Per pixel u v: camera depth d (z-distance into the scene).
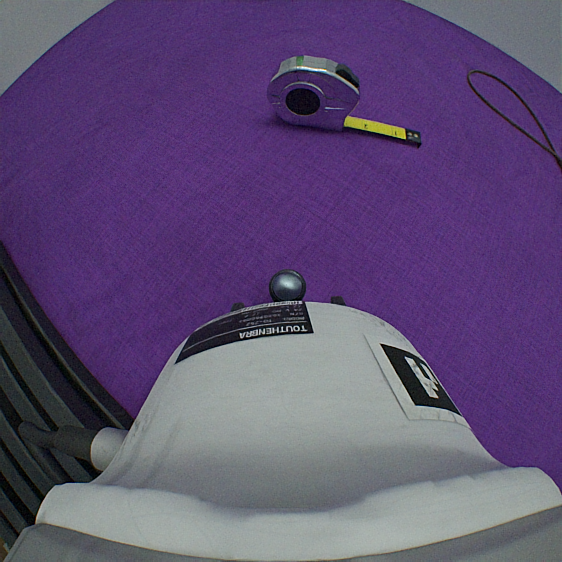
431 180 0.160
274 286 0.097
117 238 0.159
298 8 0.218
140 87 0.193
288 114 0.158
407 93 0.180
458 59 0.195
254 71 0.189
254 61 0.193
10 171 0.184
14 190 0.177
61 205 0.168
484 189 0.158
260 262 0.151
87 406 0.111
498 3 0.161
